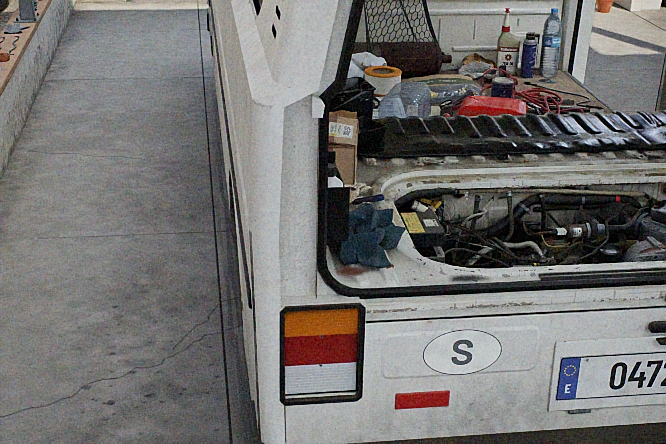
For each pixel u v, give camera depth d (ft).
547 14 16.284
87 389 10.770
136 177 16.293
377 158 9.438
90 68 22.000
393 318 6.987
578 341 7.187
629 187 9.555
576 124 10.273
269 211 6.483
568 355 7.221
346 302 6.846
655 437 7.459
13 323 11.995
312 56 6.169
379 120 10.218
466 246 9.230
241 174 7.427
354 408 7.180
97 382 10.896
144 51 23.392
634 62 23.469
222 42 10.782
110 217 14.842
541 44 16.085
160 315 12.246
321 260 6.775
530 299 7.194
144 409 10.461
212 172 16.566
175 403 10.571
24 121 18.494
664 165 9.480
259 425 7.290
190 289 12.867
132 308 12.387
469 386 7.242
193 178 16.308
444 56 15.924
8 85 17.015
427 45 15.740
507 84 14.514
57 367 11.147
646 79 22.185
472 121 10.250
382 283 7.152
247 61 7.082
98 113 19.206
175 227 14.574
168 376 11.033
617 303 7.257
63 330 11.873
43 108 19.407
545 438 7.404
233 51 8.560
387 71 14.967
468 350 7.098
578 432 7.480
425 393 7.189
